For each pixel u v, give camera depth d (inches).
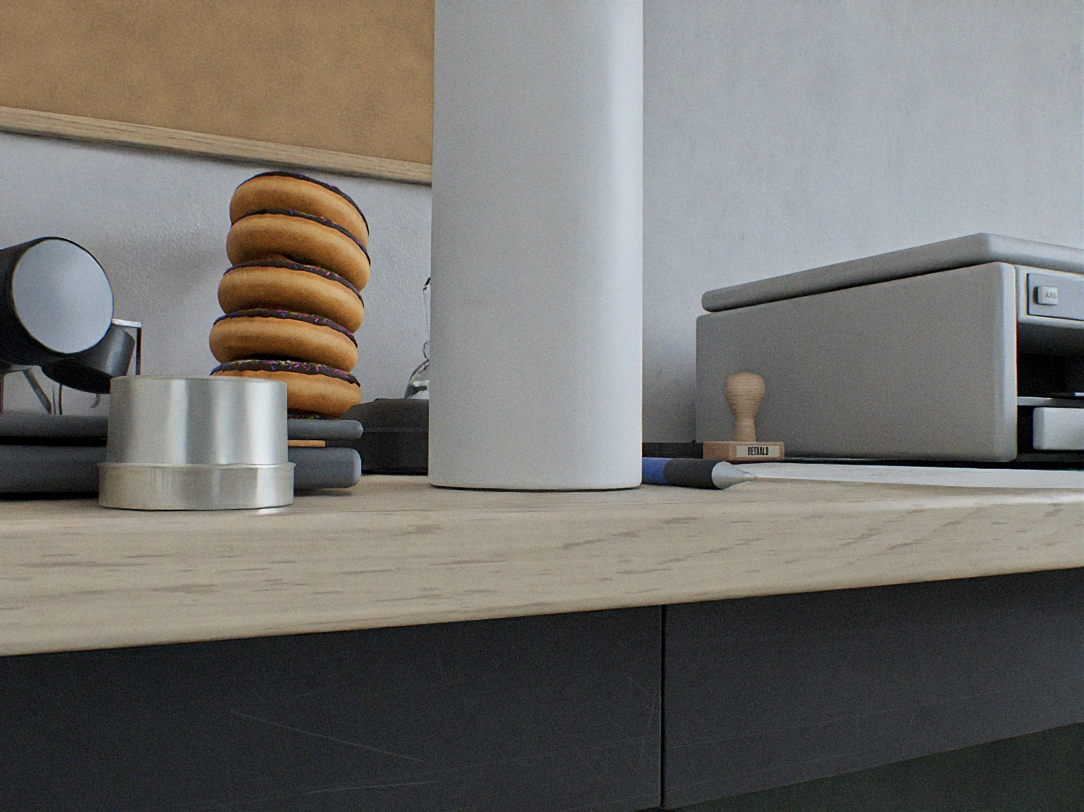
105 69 28.96
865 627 13.18
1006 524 12.14
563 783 10.92
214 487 8.32
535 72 12.08
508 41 12.14
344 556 8.29
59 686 8.63
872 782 26.69
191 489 8.25
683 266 38.95
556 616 10.93
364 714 9.90
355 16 32.57
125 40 29.23
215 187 30.77
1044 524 12.49
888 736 13.33
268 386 8.80
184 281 30.27
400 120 33.21
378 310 33.13
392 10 33.18
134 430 8.37
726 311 33.65
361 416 18.28
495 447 12.00
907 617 13.55
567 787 10.94
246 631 7.92
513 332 11.99
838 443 28.73
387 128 32.99
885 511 11.19
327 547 8.22
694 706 11.86
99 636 7.40
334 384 25.79
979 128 47.34
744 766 12.18
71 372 16.44
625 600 9.57
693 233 39.22
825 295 29.39
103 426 9.55
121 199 29.49
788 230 41.51
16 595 7.14
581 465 12.02
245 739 9.35
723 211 39.95
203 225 30.58
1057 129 50.16
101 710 8.78
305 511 8.37
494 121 12.16
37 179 28.43
